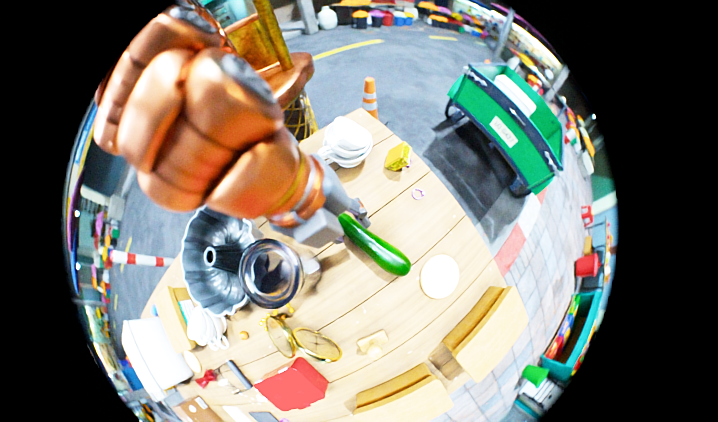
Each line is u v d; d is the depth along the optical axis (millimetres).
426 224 360
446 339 288
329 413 282
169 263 1096
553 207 930
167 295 305
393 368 302
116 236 1659
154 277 1323
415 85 1396
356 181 397
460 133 1224
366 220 242
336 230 147
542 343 619
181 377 261
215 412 281
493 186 1096
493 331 211
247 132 61
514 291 219
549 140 560
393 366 303
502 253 984
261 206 96
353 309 344
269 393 259
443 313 316
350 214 384
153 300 410
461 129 1232
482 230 1048
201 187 72
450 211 359
